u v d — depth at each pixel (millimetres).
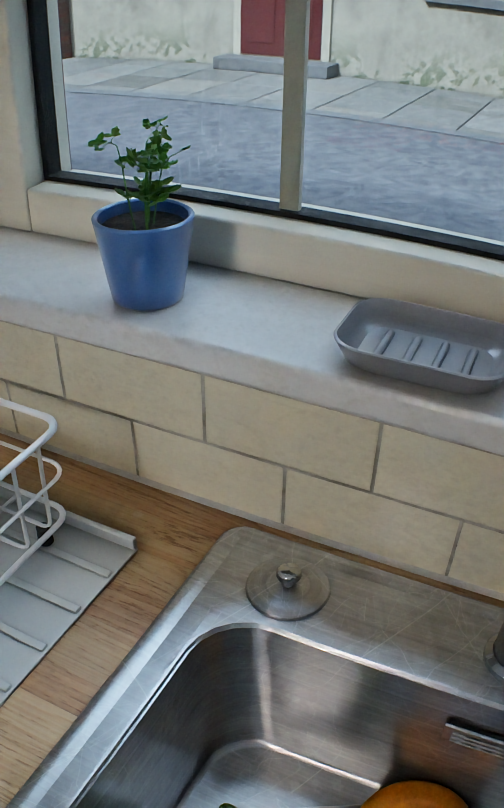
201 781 630
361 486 602
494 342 539
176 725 567
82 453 738
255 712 642
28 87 655
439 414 494
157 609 591
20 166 688
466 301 573
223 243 641
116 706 511
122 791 504
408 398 500
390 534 618
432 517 587
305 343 553
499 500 549
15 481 547
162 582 615
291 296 616
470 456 538
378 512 610
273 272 636
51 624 569
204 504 694
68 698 517
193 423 644
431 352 535
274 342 553
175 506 692
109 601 596
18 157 682
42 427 744
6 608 580
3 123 666
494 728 527
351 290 613
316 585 603
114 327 579
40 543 606
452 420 492
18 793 448
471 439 494
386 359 494
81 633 567
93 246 700
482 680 532
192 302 604
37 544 604
